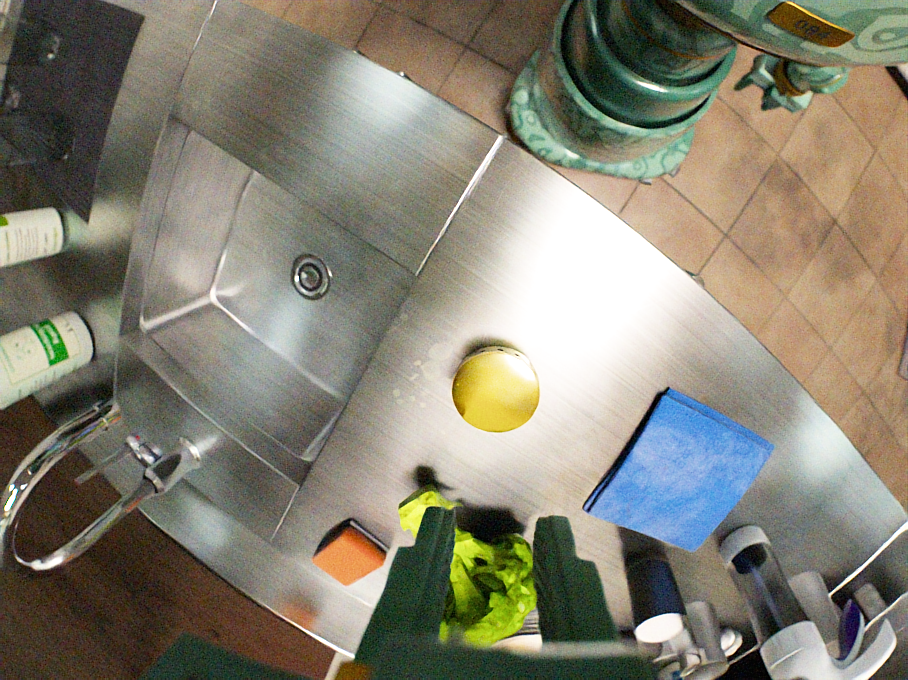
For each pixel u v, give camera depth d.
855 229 0.942
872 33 0.121
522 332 0.335
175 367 0.461
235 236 0.567
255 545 0.484
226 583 0.414
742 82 0.522
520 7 0.945
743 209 1.021
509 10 0.954
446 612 0.314
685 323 0.308
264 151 0.319
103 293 0.412
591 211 0.294
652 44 0.365
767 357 0.303
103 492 0.389
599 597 0.081
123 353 0.437
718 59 0.363
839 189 0.918
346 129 0.303
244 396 0.505
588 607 0.078
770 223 1.013
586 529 0.395
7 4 0.281
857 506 0.332
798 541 0.361
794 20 0.145
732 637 0.401
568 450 0.365
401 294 0.553
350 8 1.011
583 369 0.337
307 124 0.306
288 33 0.280
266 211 0.545
